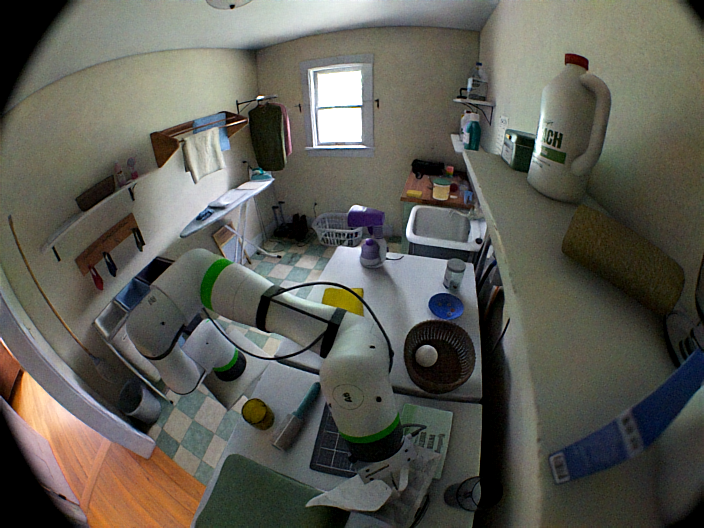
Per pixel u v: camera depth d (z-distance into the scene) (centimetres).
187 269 43.1
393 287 104.0
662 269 12.4
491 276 94.9
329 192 294.4
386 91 210.2
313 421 59.4
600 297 17.4
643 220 24.2
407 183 205.8
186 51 117.1
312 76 215.6
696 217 12.3
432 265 115.7
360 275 110.3
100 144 79.4
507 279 20.9
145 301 34.8
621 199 30.0
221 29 107.1
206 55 139.5
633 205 26.7
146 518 44.3
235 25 109.1
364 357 32.3
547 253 23.1
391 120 227.8
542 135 33.9
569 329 15.1
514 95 89.7
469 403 63.1
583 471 5.5
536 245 24.3
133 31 45.0
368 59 190.9
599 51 25.3
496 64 114.8
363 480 31.5
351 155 258.4
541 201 34.9
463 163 237.4
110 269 102.7
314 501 33.8
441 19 137.2
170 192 155.7
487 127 151.5
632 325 14.2
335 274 110.9
